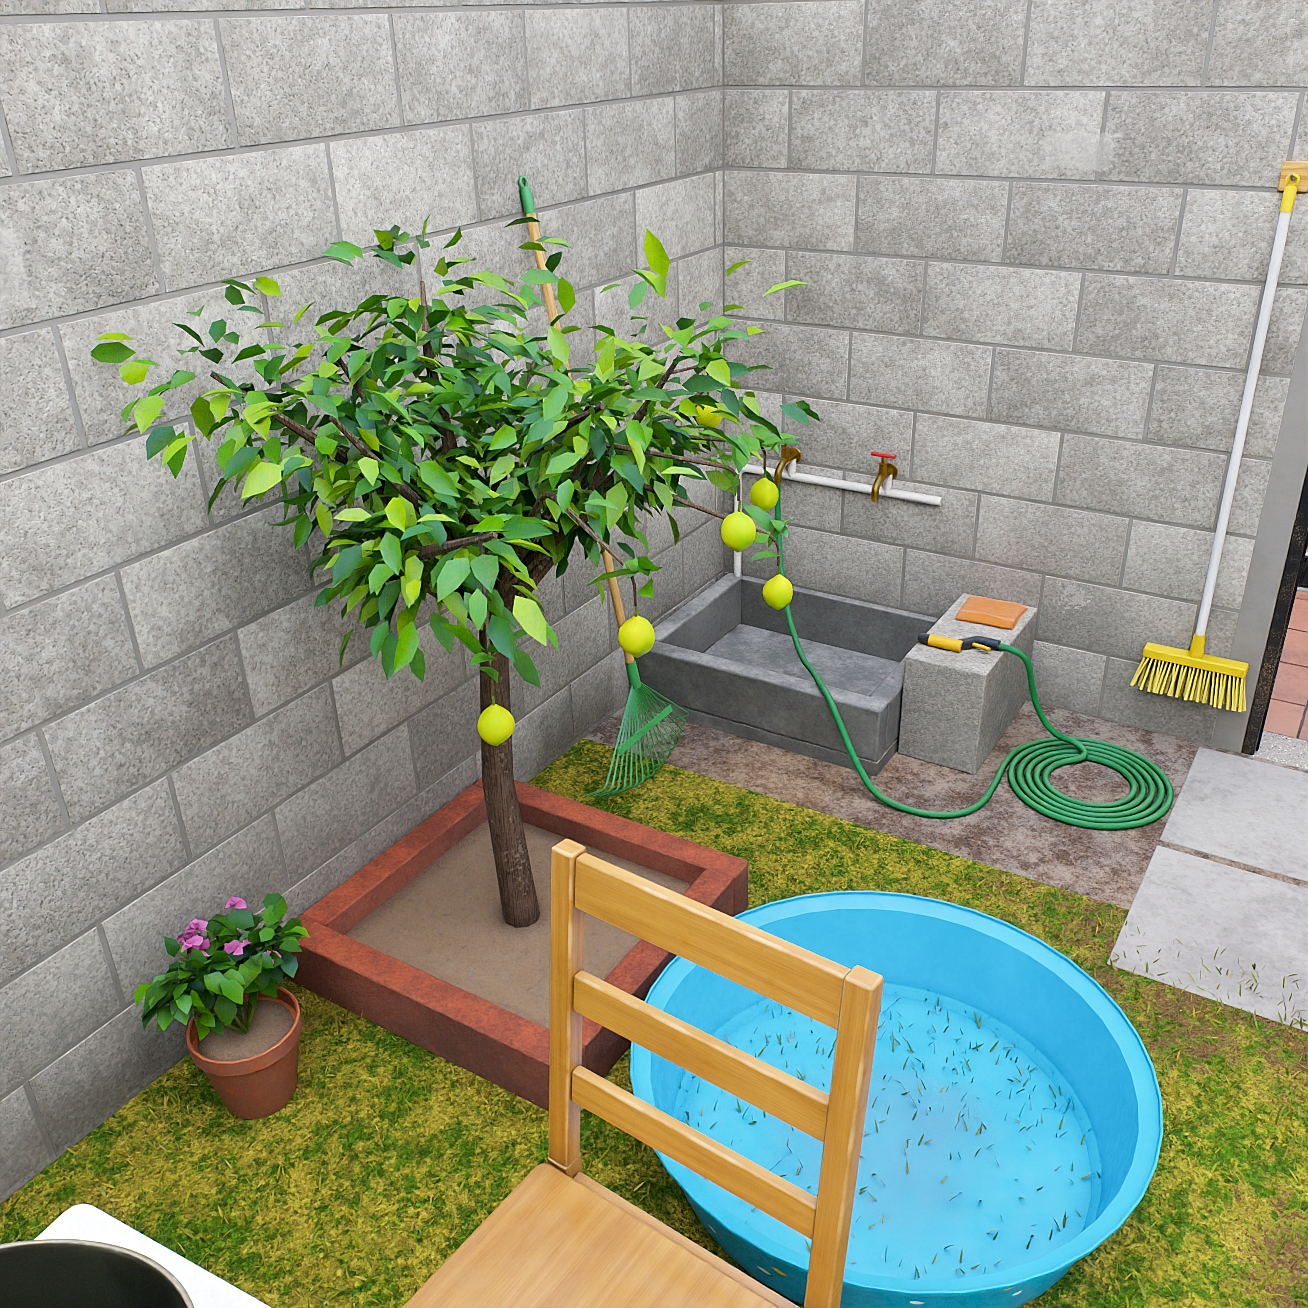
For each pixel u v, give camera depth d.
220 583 2.197
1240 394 2.880
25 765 1.949
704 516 3.706
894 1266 1.948
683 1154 1.460
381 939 2.573
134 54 1.833
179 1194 2.110
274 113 2.067
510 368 2.757
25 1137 2.112
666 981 2.271
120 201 1.867
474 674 2.909
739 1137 2.179
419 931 2.591
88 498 1.936
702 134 3.212
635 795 3.145
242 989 2.073
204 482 2.121
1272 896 2.720
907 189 3.098
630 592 3.436
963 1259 1.955
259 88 2.031
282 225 2.134
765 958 1.290
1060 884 2.782
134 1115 2.266
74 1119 2.193
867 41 3.003
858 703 3.135
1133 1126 1.984
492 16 2.454
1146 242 2.854
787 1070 2.313
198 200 1.982
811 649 3.748
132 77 1.838
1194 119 2.701
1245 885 2.756
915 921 2.436
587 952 2.520
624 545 2.260
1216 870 2.806
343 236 2.257
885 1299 1.779
